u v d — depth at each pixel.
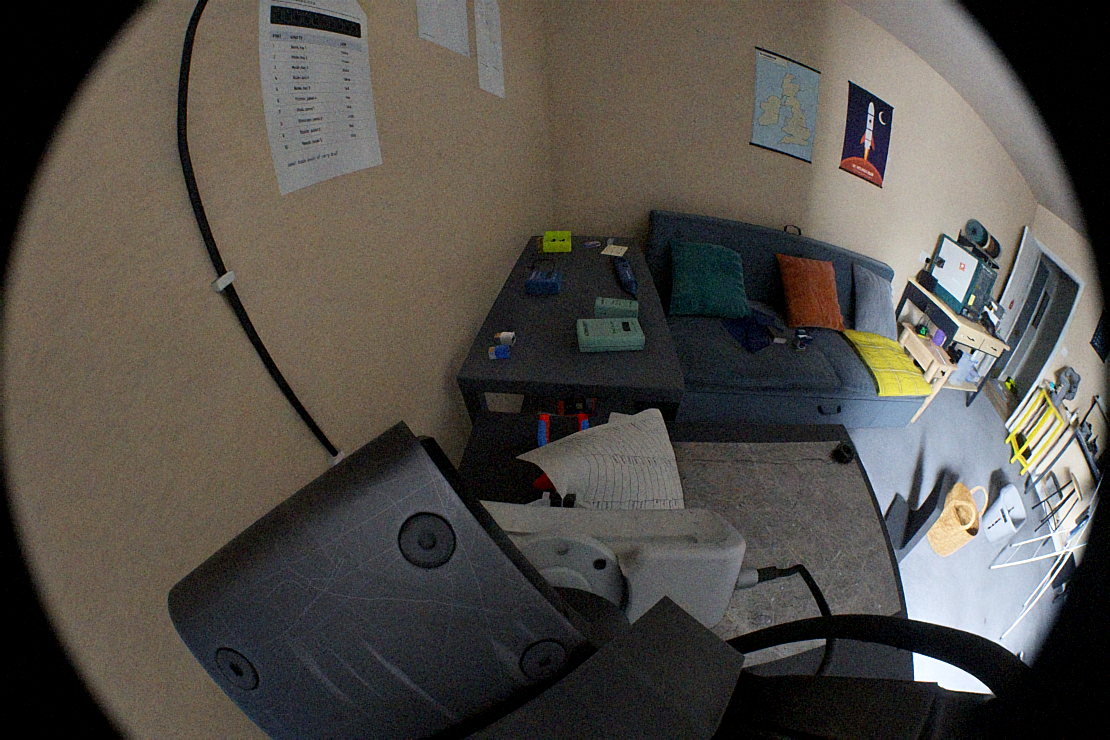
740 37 0.747
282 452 0.184
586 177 1.476
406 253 0.346
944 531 0.608
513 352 0.511
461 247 0.508
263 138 0.116
